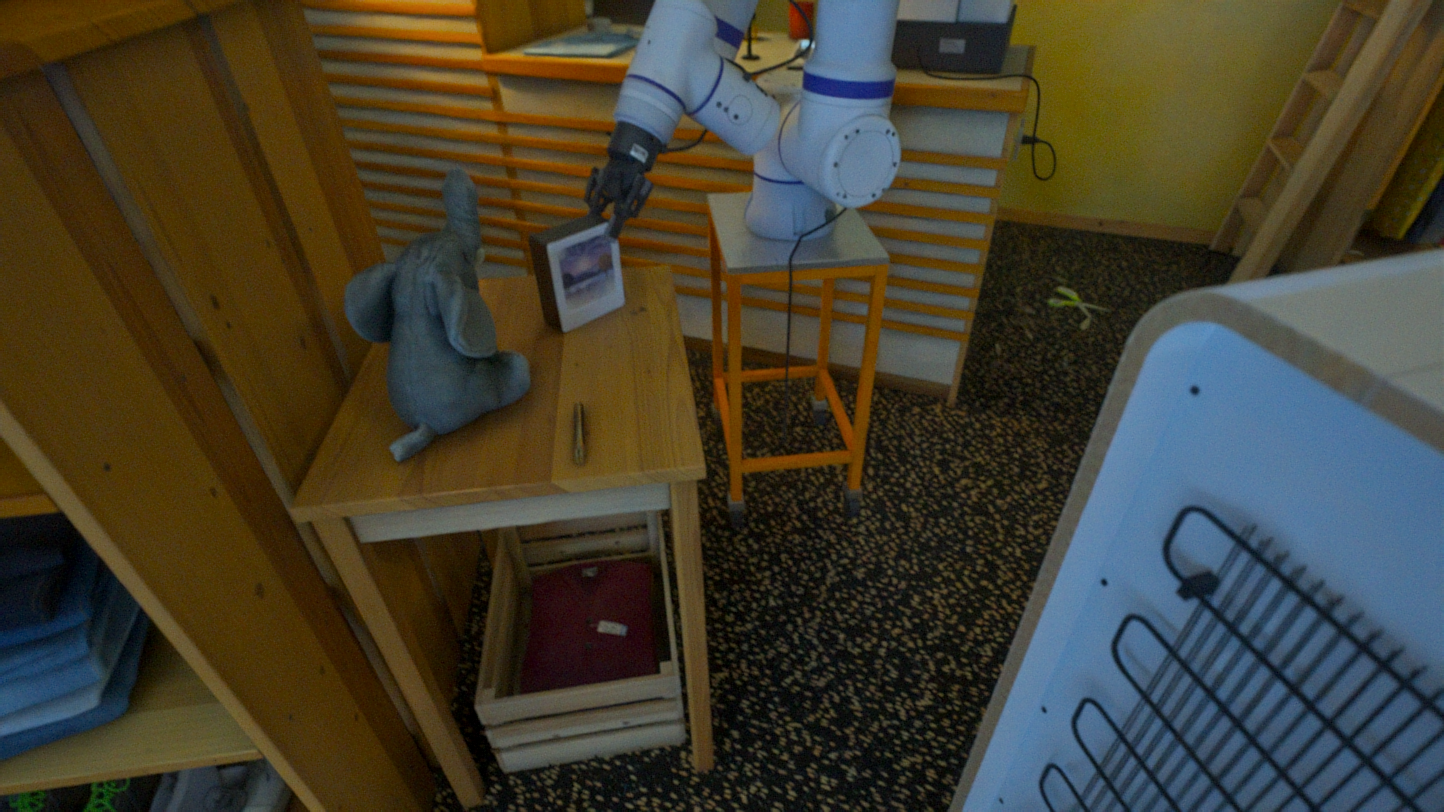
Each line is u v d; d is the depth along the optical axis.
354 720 0.981
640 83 1.017
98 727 0.806
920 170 1.792
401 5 2.032
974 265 1.871
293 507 0.780
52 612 0.728
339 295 1.066
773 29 3.232
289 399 0.891
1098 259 2.986
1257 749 0.438
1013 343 2.453
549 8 2.255
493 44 2.052
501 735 1.212
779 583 1.625
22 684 0.743
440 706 1.073
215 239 0.768
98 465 0.578
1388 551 0.363
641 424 0.893
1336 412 0.375
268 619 0.798
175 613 0.650
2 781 0.758
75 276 0.574
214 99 0.792
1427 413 0.300
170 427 0.668
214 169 0.779
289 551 0.856
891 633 1.513
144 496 0.626
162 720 0.812
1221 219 3.028
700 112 1.089
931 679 1.425
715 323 1.839
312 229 0.999
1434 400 0.298
